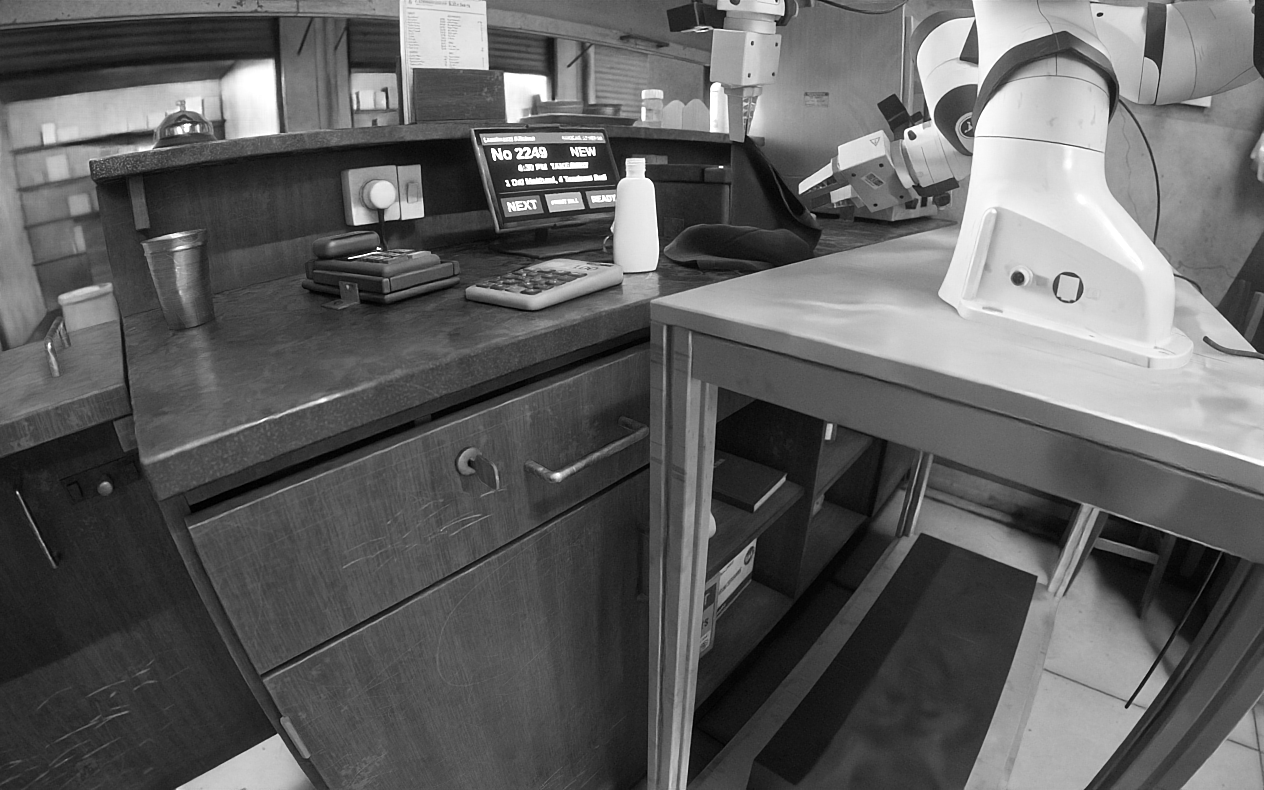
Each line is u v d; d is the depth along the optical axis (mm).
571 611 601
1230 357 327
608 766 774
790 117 1348
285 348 434
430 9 752
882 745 750
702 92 1688
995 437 284
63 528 546
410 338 449
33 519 491
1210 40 367
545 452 511
